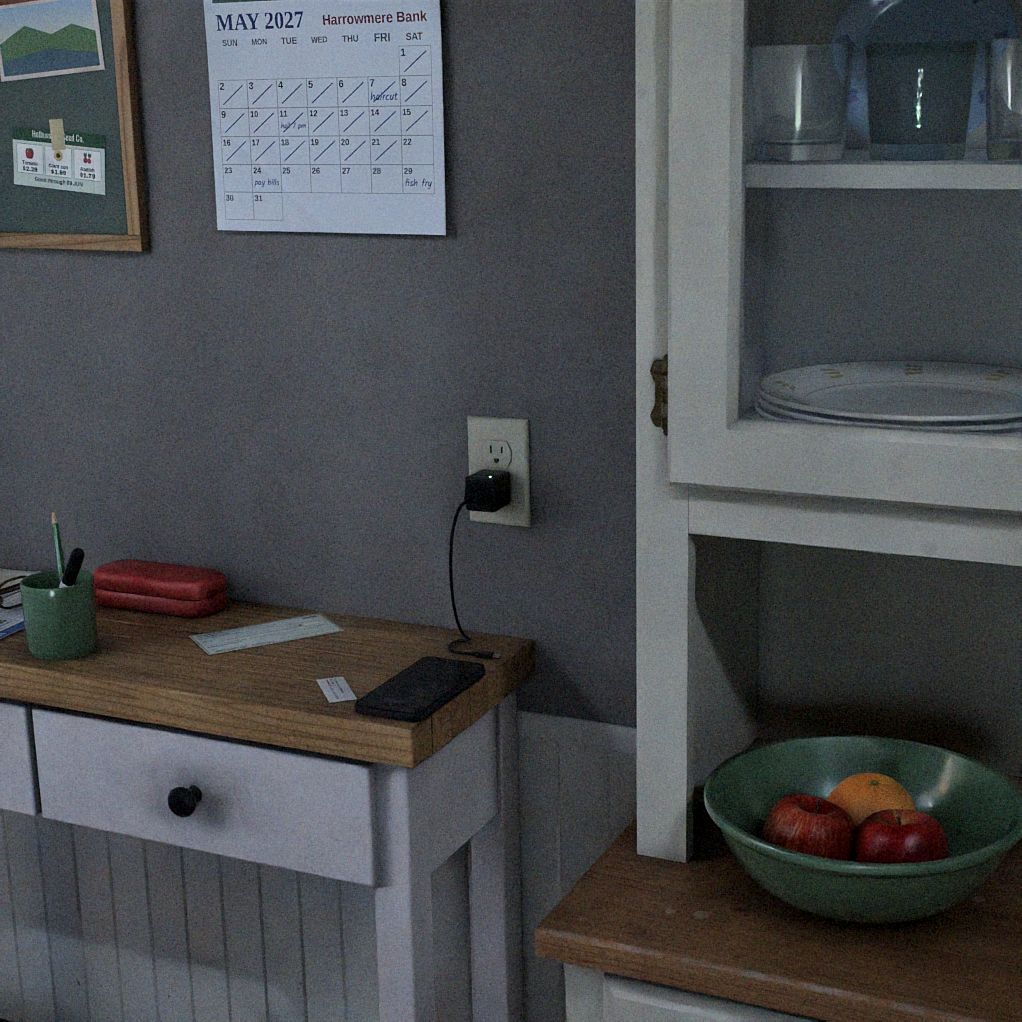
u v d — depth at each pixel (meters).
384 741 1.543
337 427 1.816
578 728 1.771
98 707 1.686
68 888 2.160
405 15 1.657
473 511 1.762
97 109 1.840
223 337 1.853
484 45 1.638
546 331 1.682
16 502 2.042
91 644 1.747
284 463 1.858
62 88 1.854
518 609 1.773
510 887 1.816
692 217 1.251
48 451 2.001
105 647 1.770
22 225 1.923
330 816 1.602
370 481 1.815
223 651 1.746
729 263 1.248
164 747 1.672
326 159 1.734
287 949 2.024
